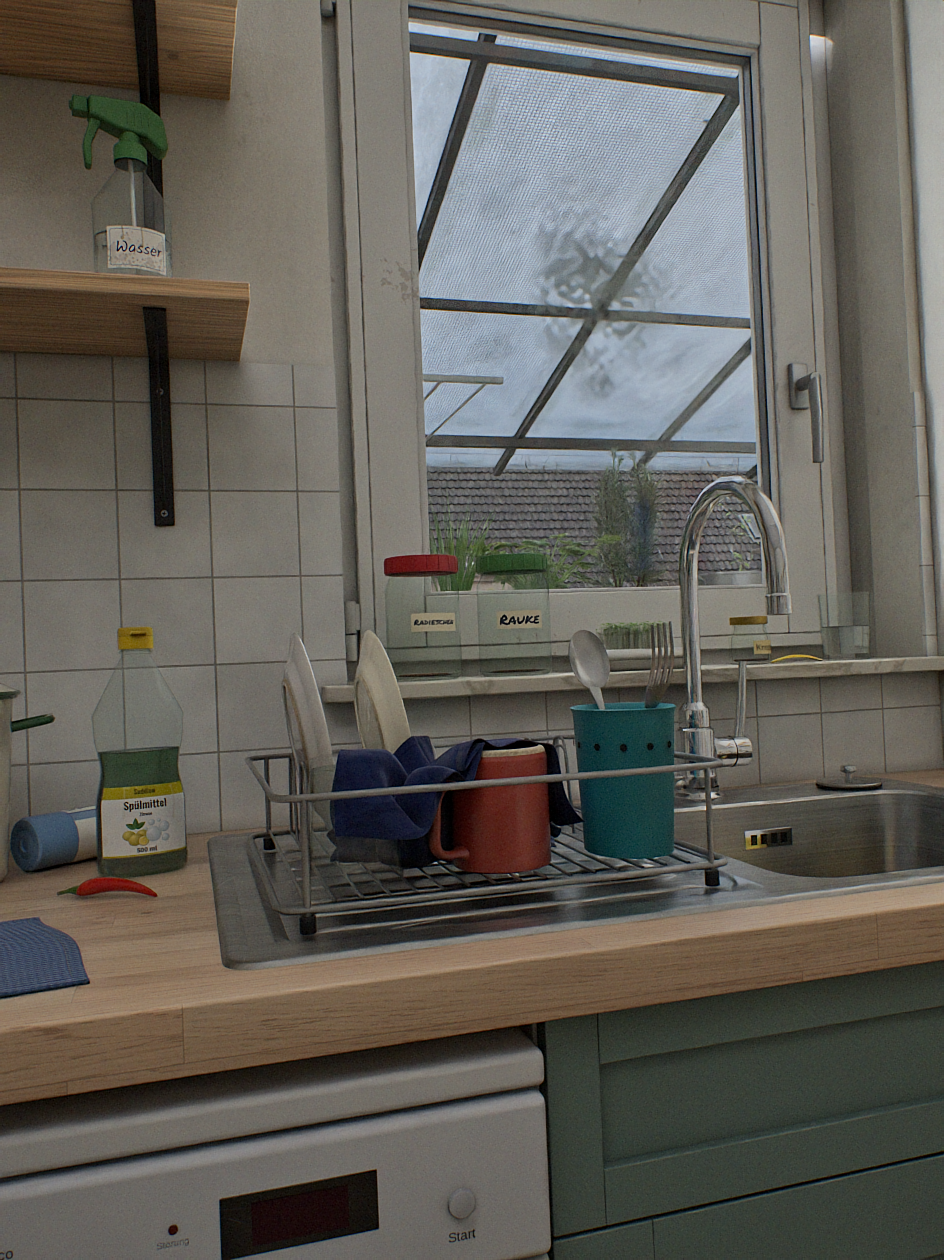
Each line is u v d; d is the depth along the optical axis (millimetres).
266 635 1158
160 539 1128
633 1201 653
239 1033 566
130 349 1097
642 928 674
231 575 1149
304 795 704
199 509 1141
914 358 1440
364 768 745
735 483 1087
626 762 801
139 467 1124
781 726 1349
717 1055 683
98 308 968
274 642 1161
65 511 1100
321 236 1200
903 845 1210
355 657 1326
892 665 1359
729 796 1225
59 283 918
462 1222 600
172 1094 583
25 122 1109
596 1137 647
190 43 1059
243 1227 563
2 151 1101
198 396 1145
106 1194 544
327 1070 608
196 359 1142
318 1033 579
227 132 1172
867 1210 703
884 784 1272
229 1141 575
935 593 1429
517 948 640
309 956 631
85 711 1100
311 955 632
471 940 659
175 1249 553
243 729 1147
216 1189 560
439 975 600
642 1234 654
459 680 1186
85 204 1124
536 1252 613
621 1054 654
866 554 1540
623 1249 650
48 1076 537
